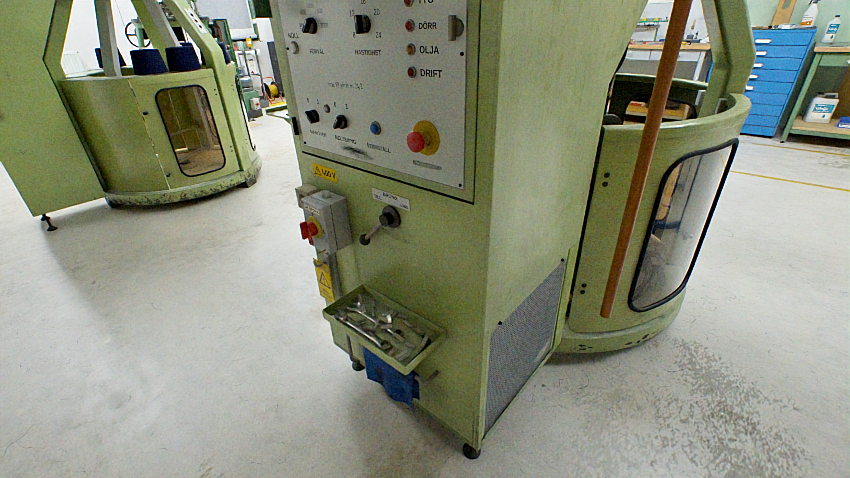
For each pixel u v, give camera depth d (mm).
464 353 1008
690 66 4719
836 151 3669
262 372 1625
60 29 2657
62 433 1415
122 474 1276
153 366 1677
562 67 811
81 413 1486
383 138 889
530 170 844
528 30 669
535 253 1018
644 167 723
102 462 1314
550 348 1443
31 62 2518
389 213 968
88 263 2442
